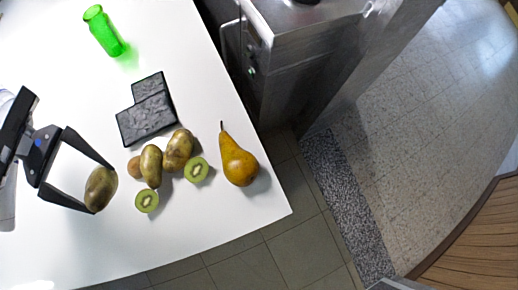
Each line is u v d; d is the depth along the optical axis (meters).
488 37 1.699
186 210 0.531
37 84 0.616
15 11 0.750
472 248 0.839
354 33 0.524
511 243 0.552
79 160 0.554
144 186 0.543
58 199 0.251
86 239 0.503
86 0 0.713
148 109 0.571
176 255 0.504
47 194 0.243
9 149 0.176
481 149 1.322
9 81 0.626
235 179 0.491
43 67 0.634
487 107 1.425
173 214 0.528
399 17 0.390
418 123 1.360
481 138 1.346
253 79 0.760
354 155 1.301
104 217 0.520
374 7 0.411
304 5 0.459
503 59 1.633
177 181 0.547
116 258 0.495
